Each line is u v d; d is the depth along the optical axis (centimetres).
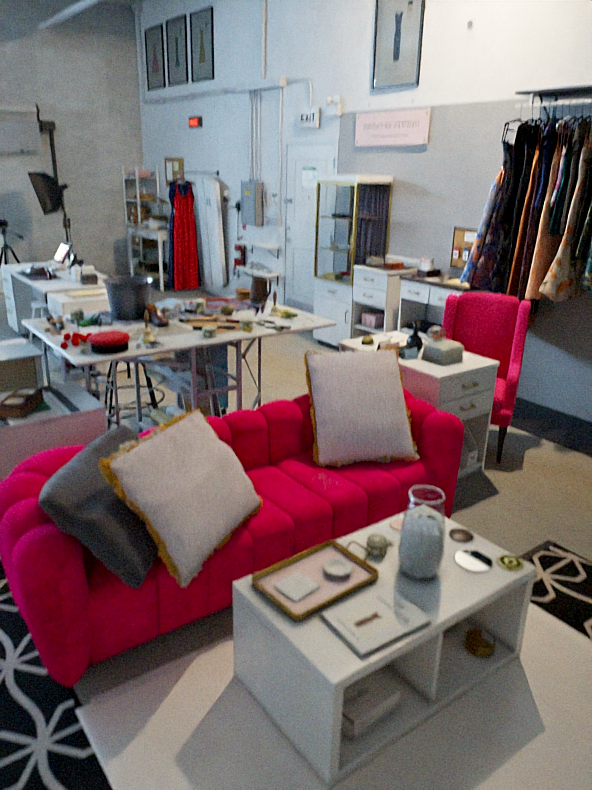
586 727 222.5
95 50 977.5
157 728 217.9
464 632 260.2
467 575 233.9
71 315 381.7
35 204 990.4
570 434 471.1
